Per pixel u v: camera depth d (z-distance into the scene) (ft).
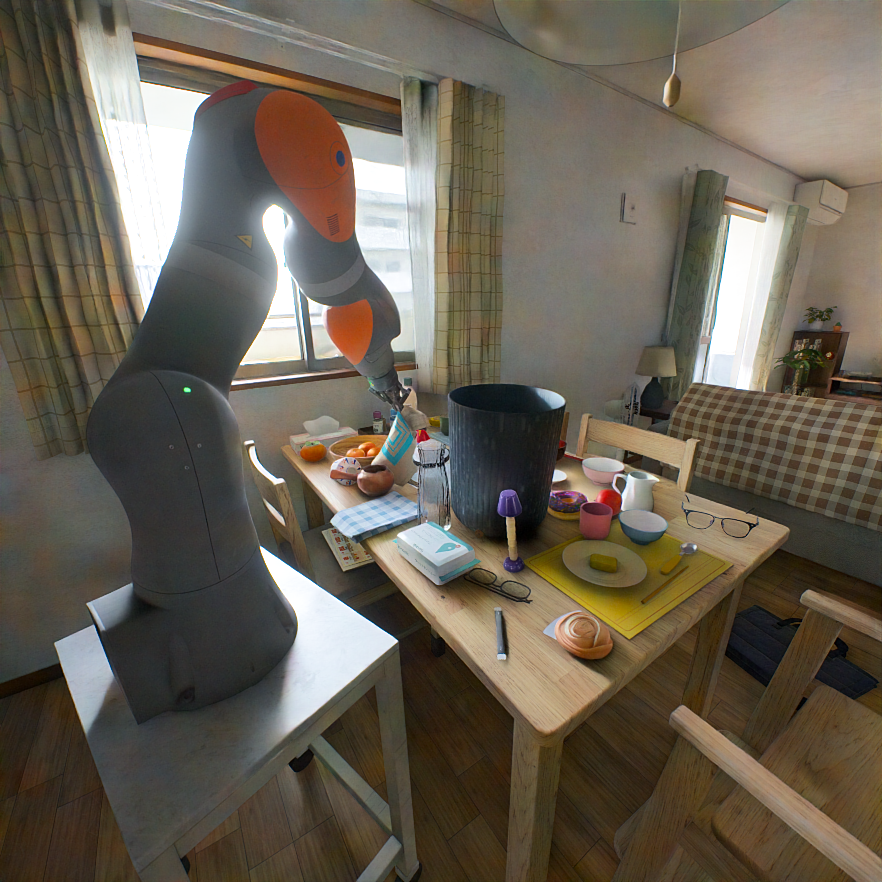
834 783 1.843
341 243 2.070
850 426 5.175
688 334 9.754
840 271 14.001
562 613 2.220
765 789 1.416
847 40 5.765
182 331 1.648
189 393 1.577
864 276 13.507
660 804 1.860
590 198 7.506
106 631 1.577
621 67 6.600
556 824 3.174
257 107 1.559
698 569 2.523
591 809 3.264
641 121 7.774
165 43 3.787
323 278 2.231
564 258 7.507
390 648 2.074
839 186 13.320
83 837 3.107
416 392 6.426
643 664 1.928
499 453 2.594
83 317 3.805
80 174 3.438
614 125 7.398
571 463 4.325
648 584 2.405
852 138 9.360
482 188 5.692
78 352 3.733
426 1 5.015
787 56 6.221
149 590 1.687
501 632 2.076
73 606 4.534
